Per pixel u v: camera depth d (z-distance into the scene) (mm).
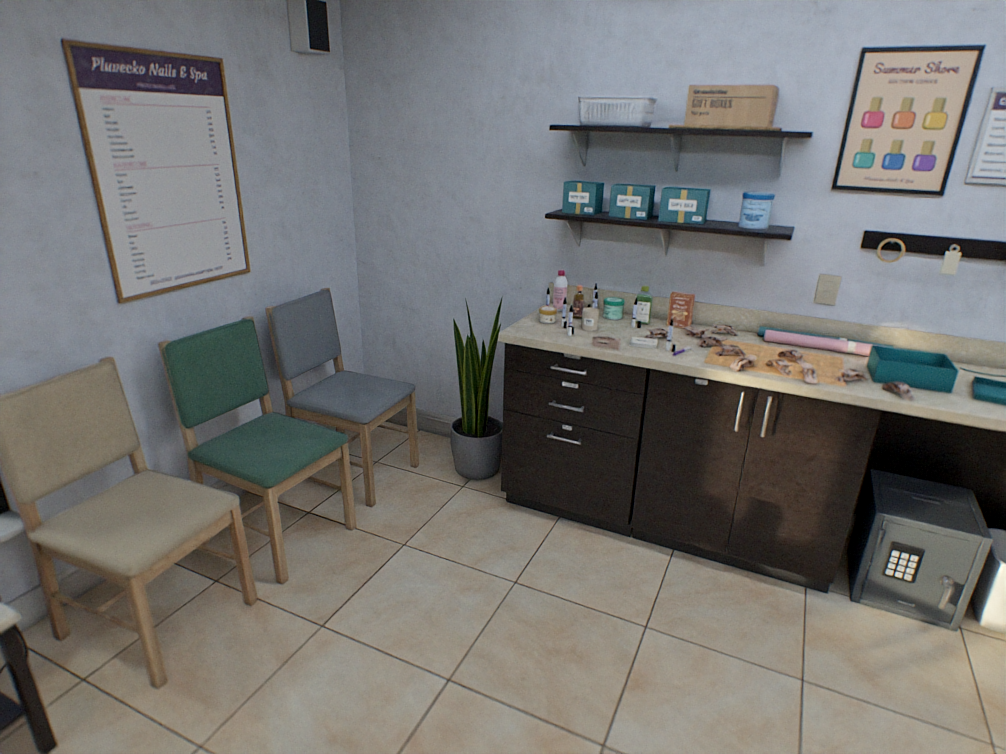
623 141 2723
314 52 2878
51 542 1958
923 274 2413
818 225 2510
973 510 2347
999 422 1966
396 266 3454
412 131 3140
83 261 2196
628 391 2525
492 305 3276
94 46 2084
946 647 2270
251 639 2224
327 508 2981
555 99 2787
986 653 2248
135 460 2318
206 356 2504
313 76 3009
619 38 2594
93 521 2039
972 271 2344
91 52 2089
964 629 2356
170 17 2318
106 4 2110
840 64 2306
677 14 2476
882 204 2395
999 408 2039
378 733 1896
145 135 2308
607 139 2749
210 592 2437
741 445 2391
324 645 2207
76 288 2191
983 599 2354
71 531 1986
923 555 2300
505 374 2741
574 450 2719
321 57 3033
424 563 2629
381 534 2805
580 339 2588
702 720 1965
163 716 1931
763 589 2532
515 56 2800
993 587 2302
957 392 2157
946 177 2270
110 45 2130
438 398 3637
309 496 3072
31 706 1737
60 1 1985
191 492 2208
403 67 3046
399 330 3593
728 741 1900
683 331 2724
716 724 1953
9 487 1961
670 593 2497
